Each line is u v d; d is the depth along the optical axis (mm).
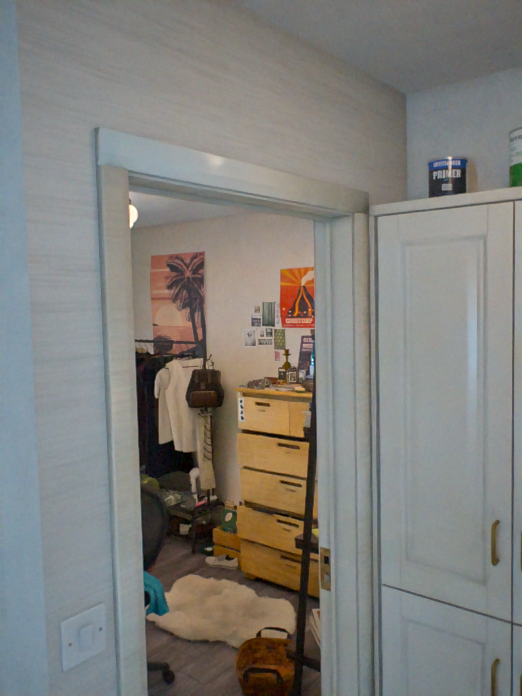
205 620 3382
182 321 4882
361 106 1716
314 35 1479
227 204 1395
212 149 1261
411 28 1452
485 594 1587
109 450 1072
